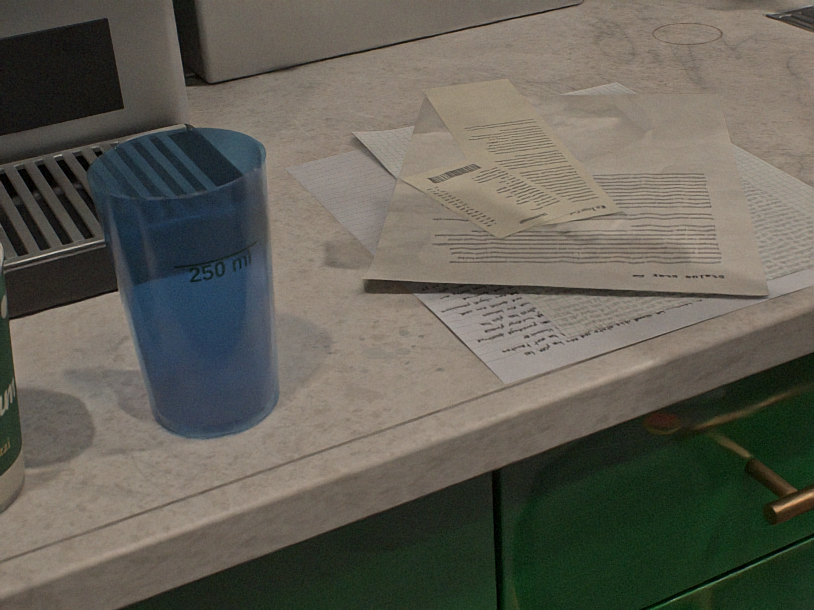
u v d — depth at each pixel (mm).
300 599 580
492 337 619
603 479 641
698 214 718
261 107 922
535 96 904
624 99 888
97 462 550
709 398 652
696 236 696
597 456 631
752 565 734
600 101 887
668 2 1085
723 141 809
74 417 582
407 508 587
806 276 653
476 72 960
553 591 660
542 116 868
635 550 677
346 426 562
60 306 676
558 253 690
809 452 711
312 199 776
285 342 629
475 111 884
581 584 668
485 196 757
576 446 621
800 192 738
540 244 700
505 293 657
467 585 628
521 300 650
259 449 551
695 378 610
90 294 680
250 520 521
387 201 765
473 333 623
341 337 630
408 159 814
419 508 590
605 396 587
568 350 605
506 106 888
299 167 819
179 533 507
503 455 572
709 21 1033
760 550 730
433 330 630
